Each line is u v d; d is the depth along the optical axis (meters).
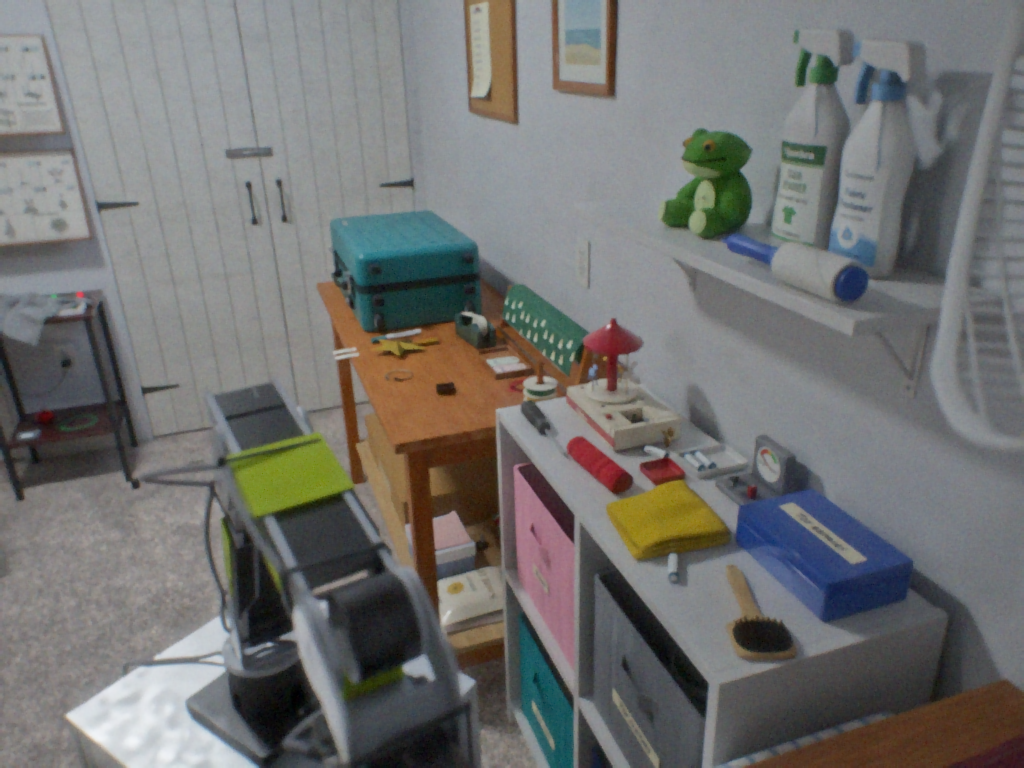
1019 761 0.789
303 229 3.214
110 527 2.720
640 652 1.132
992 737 0.853
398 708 0.450
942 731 0.860
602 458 1.303
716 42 1.285
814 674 0.950
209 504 0.727
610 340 1.441
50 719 1.956
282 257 3.227
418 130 3.221
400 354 1.997
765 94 1.192
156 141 2.925
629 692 1.149
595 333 1.471
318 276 3.305
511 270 2.431
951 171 0.913
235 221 3.116
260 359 3.353
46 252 2.938
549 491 1.645
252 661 0.868
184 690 0.953
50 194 2.831
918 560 1.053
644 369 1.699
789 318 1.219
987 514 0.941
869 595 0.994
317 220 3.220
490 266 2.629
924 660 1.015
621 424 1.400
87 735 0.899
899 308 0.843
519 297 2.044
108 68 2.795
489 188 2.507
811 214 1.016
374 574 0.515
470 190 2.707
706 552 1.125
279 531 0.518
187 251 3.098
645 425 1.397
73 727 0.918
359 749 0.443
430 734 0.454
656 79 1.472
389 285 2.158
